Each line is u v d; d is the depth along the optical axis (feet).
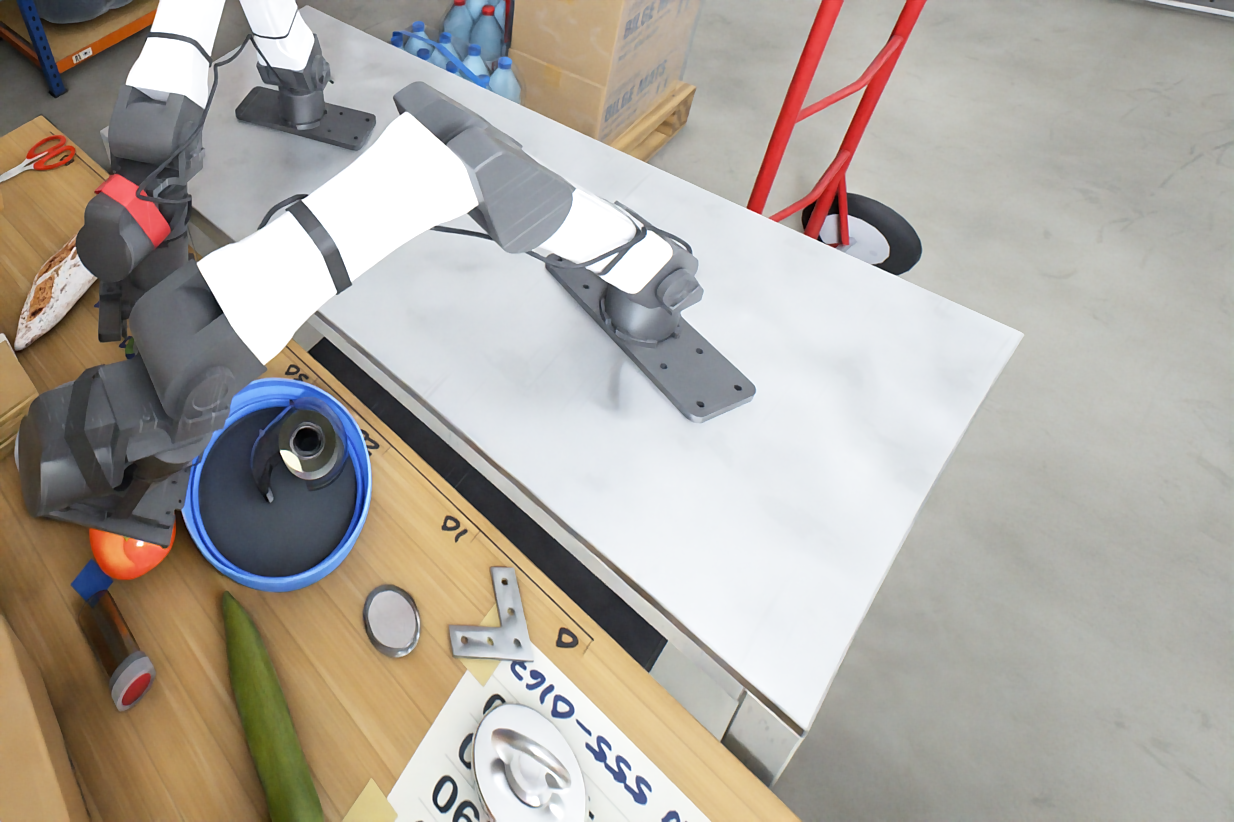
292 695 2.194
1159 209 6.579
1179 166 6.861
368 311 2.912
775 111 7.747
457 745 2.088
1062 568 4.897
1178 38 7.929
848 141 5.726
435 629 2.262
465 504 2.484
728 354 2.658
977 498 5.167
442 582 2.340
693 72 8.298
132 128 2.365
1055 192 6.769
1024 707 4.479
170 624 2.345
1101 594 4.806
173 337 1.664
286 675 2.225
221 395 1.678
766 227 3.018
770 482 2.367
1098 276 6.197
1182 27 8.031
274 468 2.608
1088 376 5.669
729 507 2.326
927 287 6.224
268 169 3.545
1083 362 5.739
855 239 6.170
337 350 5.336
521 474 2.433
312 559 2.410
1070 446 5.358
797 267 2.880
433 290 2.950
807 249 2.932
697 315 2.771
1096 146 7.079
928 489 2.333
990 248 6.432
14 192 3.788
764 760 2.180
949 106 7.572
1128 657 4.611
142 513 1.991
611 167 3.320
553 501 2.371
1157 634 4.677
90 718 2.219
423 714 2.137
